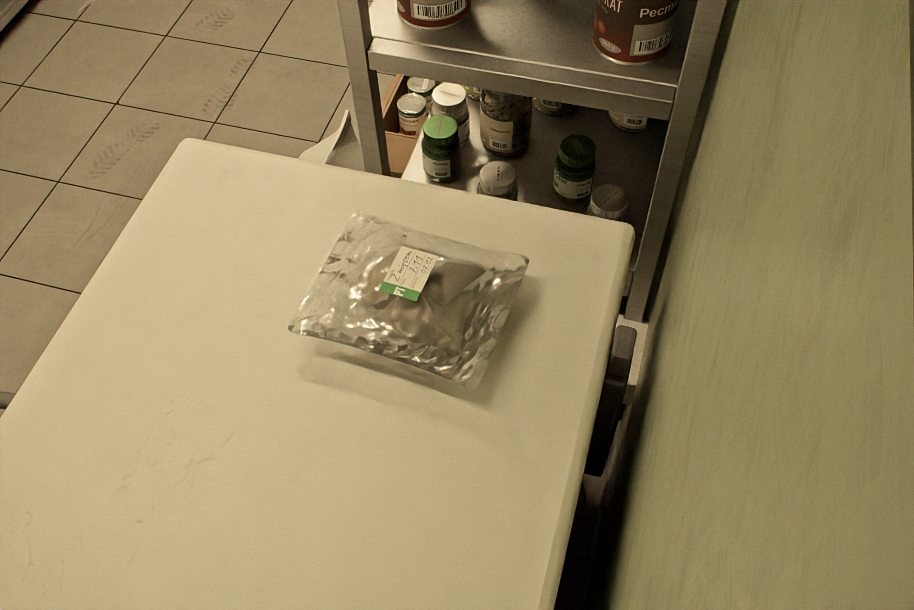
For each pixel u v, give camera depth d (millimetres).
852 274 218
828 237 253
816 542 198
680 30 1130
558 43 1122
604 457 1104
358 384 908
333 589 786
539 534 809
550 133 1563
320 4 2662
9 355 1956
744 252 432
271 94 2432
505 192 1364
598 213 1330
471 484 840
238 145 2320
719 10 935
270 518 826
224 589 789
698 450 441
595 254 997
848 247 228
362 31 1102
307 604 779
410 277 901
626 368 937
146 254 1018
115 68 2518
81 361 935
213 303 974
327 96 2420
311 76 2471
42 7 2696
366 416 886
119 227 2166
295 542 812
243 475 853
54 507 840
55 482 855
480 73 1102
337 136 1583
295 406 895
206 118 2384
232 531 820
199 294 982
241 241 1025
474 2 1177
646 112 1077
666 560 474
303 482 847
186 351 938
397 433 874
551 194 1479
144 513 833
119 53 2557
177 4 2684
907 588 141
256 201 1061
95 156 2313
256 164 1097
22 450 876
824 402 217
